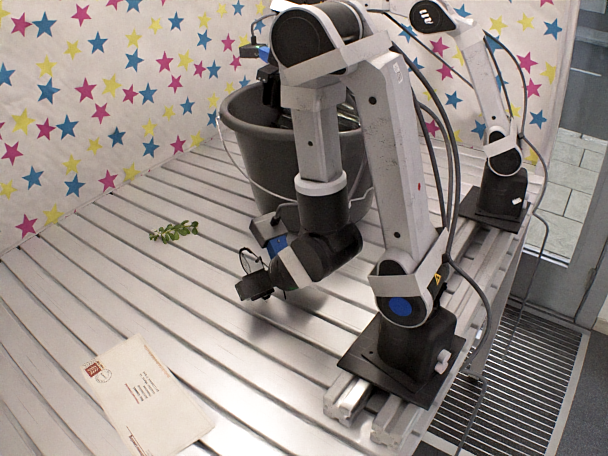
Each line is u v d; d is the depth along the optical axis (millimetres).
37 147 851
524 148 1103
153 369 606
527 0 914
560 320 1756
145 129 1085
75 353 629
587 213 1515
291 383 587
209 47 1169
